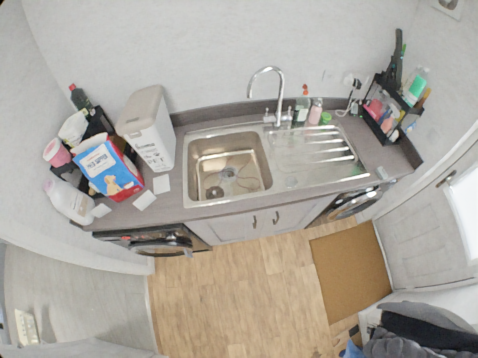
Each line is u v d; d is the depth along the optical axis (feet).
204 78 2.610
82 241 2.163
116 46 1.666
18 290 2.667
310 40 2.200
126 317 3.656
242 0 1.574
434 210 2.632
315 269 4.559
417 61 1.876
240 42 2.163
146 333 3.473
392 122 2.902
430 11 0.896
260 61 2.502
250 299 4.205
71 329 2.845
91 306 3.604
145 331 3.505
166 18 1.588
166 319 3.798
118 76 2.096
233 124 3.278
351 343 2.277
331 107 3.515
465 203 1.716
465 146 1.604
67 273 4.048
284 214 3.253
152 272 4.376
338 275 4.378
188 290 4.311
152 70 2.231
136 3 1.238
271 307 4.066
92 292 3.888
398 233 3.941
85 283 4.009
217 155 3.575
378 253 4.567
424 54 1.627
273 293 4.275
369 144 3.062
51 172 1.676
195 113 3.140
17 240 0.813
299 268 4.608
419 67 1.768
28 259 3.836
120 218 2.352
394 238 4.101
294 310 3.980
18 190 0.987
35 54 0.881
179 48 2.051
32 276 3.462
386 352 1.365
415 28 1.484
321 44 2.260
